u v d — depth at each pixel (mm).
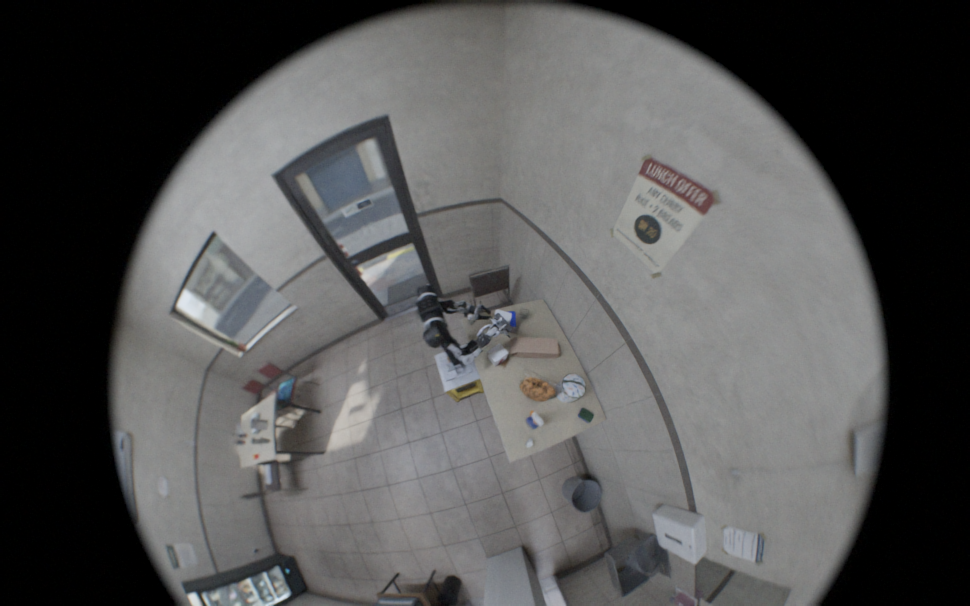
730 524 252
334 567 1114
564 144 406
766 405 188
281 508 1266
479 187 1084
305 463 1553
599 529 1426
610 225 529
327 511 1385
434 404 1861
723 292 255
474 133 605
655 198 293
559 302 1200
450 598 974
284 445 1595
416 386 1922
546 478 1631
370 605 939
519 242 1354
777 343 136
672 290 426
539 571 1289
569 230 767
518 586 837
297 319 1400
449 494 1571
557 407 1106
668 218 300
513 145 657
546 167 601
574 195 589
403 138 496
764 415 194
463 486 1602
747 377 246
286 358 1736
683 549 396
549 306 1360
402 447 1707
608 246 602
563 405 1111
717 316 302
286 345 1571
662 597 466
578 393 975
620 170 321
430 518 1480
